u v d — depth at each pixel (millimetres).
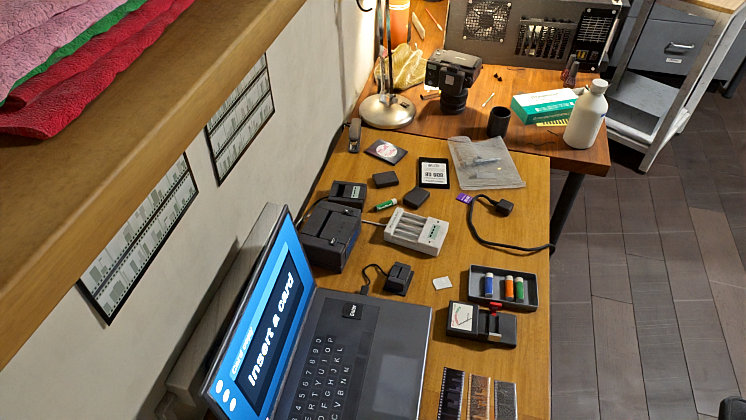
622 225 2101
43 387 463
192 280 693
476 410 790
